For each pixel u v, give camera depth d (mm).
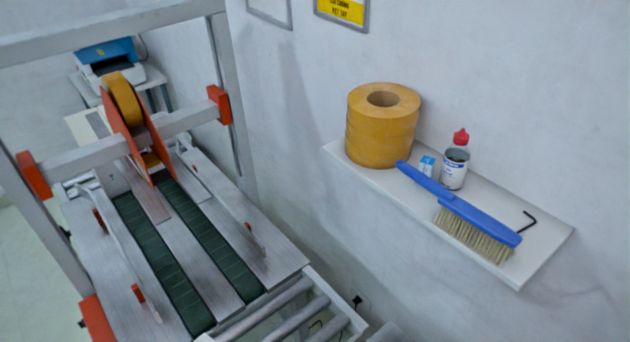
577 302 842
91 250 1447
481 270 1035
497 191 860
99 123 1443
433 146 984
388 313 1553
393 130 855
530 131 763
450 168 827
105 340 1210
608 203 703
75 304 2159
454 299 1179
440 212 817
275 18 1293
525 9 675
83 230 1526
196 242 1460
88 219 1571
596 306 810
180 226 1525
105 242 1475
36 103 2598
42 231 1154
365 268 1545
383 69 1008
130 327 1207
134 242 1471
